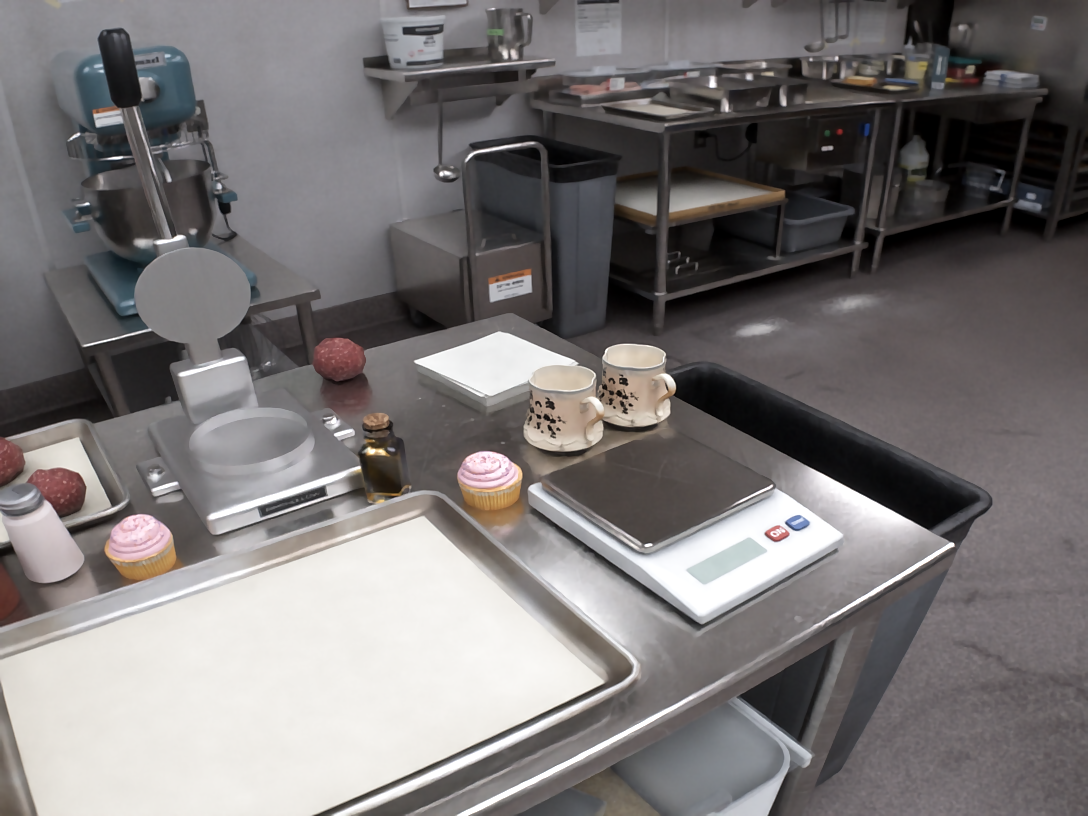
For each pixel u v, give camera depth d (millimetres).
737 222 3636
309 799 548
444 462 937
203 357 940
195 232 2216
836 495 864
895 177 3679
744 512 796
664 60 3489
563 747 593
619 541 763
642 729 610
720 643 683
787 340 3166
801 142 3228
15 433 2664
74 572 762
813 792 1447
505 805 556
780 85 2961
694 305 3479
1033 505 2202
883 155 4599
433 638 692
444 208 3293
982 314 3370
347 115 2891
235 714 616
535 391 907
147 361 2736
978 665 1702
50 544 735
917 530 806
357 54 2794
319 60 2735
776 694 1218
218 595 739
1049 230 4186
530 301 2993
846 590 735
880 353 3056
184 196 2138
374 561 781
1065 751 1477
